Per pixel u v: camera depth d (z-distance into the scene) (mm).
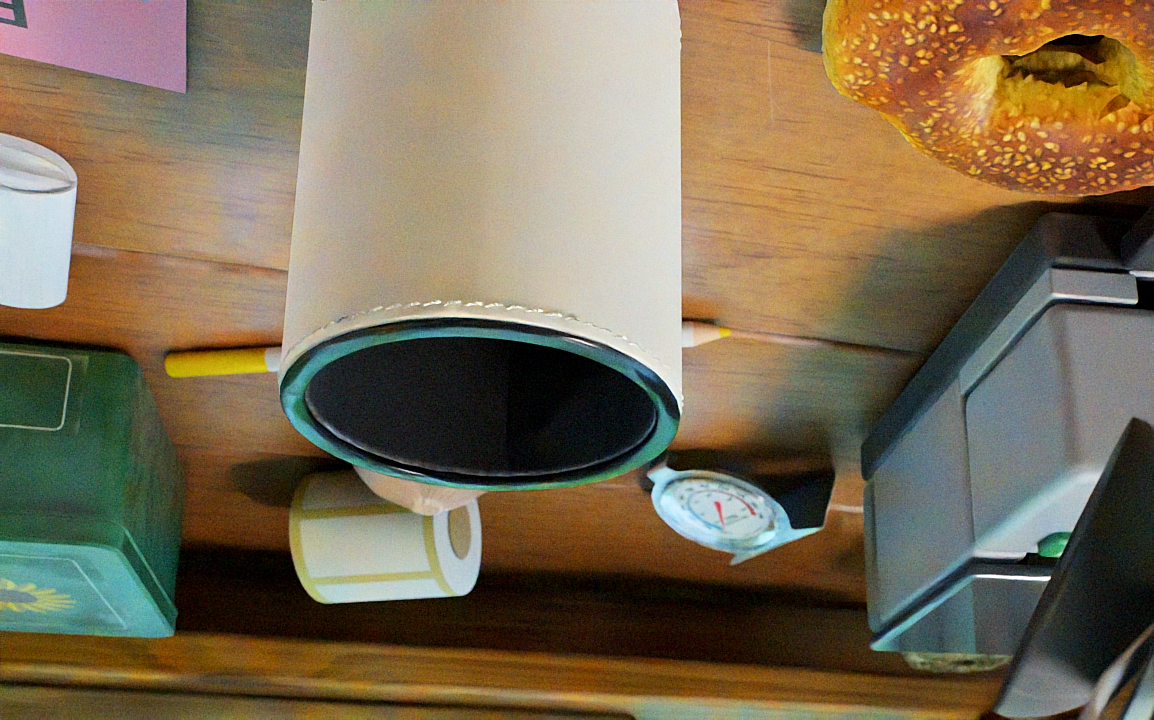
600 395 277
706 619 740
